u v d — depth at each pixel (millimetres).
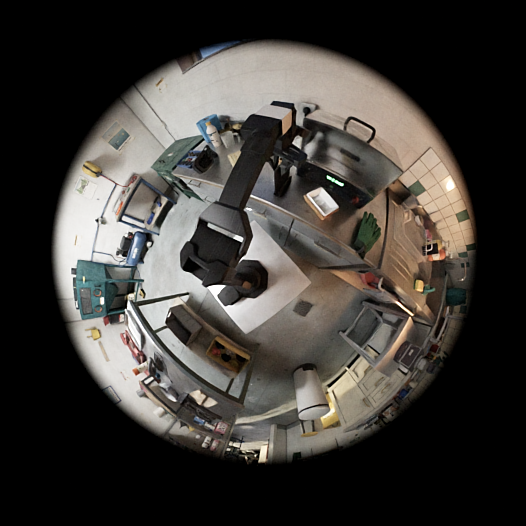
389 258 341
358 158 195
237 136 564
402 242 334
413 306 295
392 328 656
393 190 368
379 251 349
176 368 364
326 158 269
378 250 351
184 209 1585
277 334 1145
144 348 404
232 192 149
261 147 125
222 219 152
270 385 984
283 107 96
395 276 317
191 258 149
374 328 959
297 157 209
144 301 652
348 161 228
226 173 492
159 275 1453
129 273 1434
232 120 502
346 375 752
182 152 636
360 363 733
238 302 558
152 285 1447
